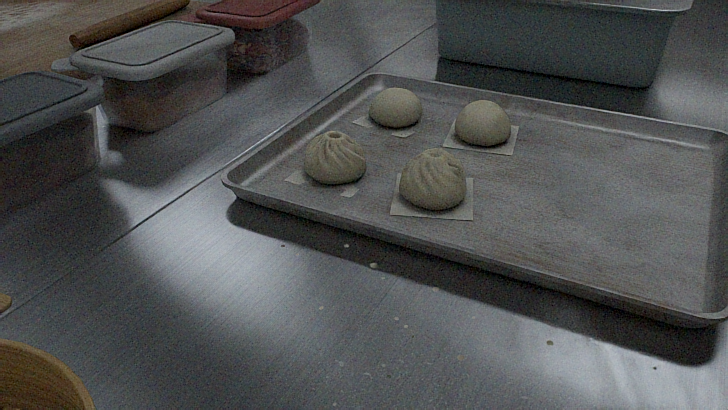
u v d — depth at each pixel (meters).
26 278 0.461
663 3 0.713
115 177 0.590
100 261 0.478
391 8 1.100
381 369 0.381
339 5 1.122
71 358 0.392
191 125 0.689
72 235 0.509
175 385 0.373
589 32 0.750
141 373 0.381
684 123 0.627
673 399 0.359
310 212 0.509
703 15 1.039
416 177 0.518
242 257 0.480
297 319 0.420
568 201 0.538
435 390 0.367
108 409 0.358
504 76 0.807
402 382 0.372
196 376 0.378
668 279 0.446
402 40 0.942
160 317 0.424
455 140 0.640
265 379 0.376
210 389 0.370
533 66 0.807
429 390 0.367
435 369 0.381
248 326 0.415
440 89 0.730
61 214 0.536
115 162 0.616
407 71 0.827
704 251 0.474
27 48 0.846
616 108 0.715
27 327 0.417
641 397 0.361
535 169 0.587
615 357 0.388
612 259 0.467
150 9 0.935
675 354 0.389
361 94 0.741
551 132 0.655
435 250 0.468
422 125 0.673
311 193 0.554
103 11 1.005
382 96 0.668
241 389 0.369
